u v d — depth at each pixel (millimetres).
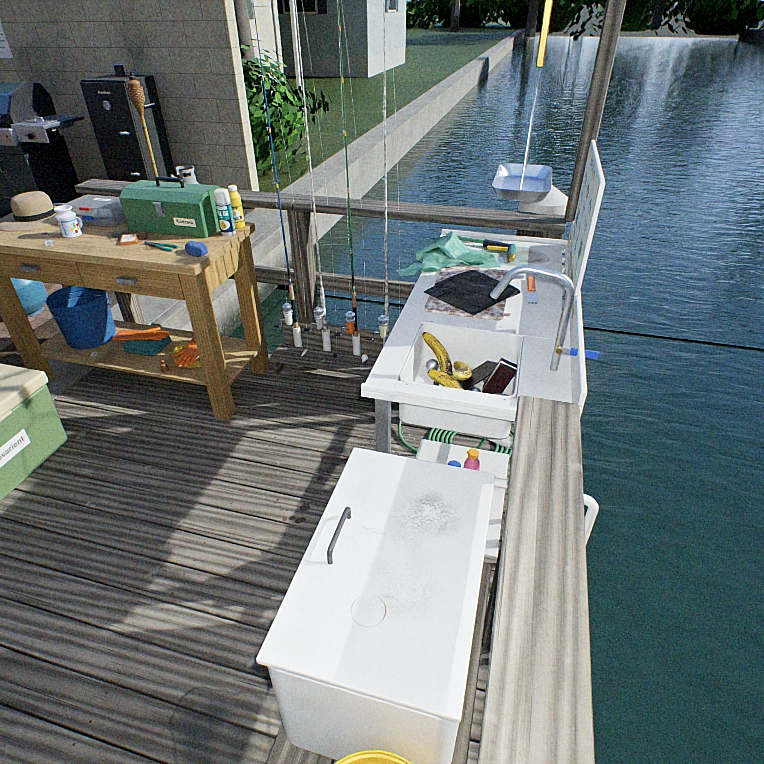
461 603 995
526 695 715
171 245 2326
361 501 1201
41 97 4806
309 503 2247
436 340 1674
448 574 1046
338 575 1046
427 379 1674
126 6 4659
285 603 998
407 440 2564
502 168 2059
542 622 799
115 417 2725
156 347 2866
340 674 892
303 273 2713
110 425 2673
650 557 2664
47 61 5151
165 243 2369
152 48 4807
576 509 975
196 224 2385
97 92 4590
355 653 920
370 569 1057
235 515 2196
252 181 5323
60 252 2306
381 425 1473
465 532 1128
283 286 5213
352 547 1100
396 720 900
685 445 3329
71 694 1630
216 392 2603
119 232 2490
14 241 2411
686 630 2353
